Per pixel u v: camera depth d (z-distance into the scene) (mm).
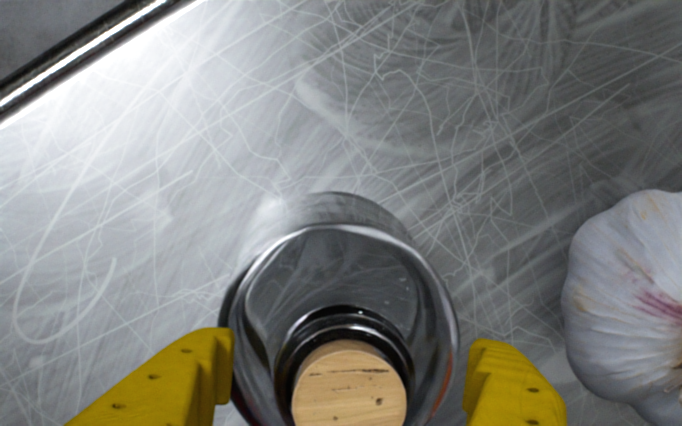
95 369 260
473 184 259
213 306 260
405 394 160
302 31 254
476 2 255
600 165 260
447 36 256
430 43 256
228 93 255
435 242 260
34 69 484
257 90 255
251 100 255
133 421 149
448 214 260
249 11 253
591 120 259
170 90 254
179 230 258
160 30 253
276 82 255
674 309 222
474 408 173
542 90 258
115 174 256
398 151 258
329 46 255
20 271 257
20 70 487
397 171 258
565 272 262
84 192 256
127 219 257
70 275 258
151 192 257
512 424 156
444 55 256
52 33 1144
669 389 215
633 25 257
